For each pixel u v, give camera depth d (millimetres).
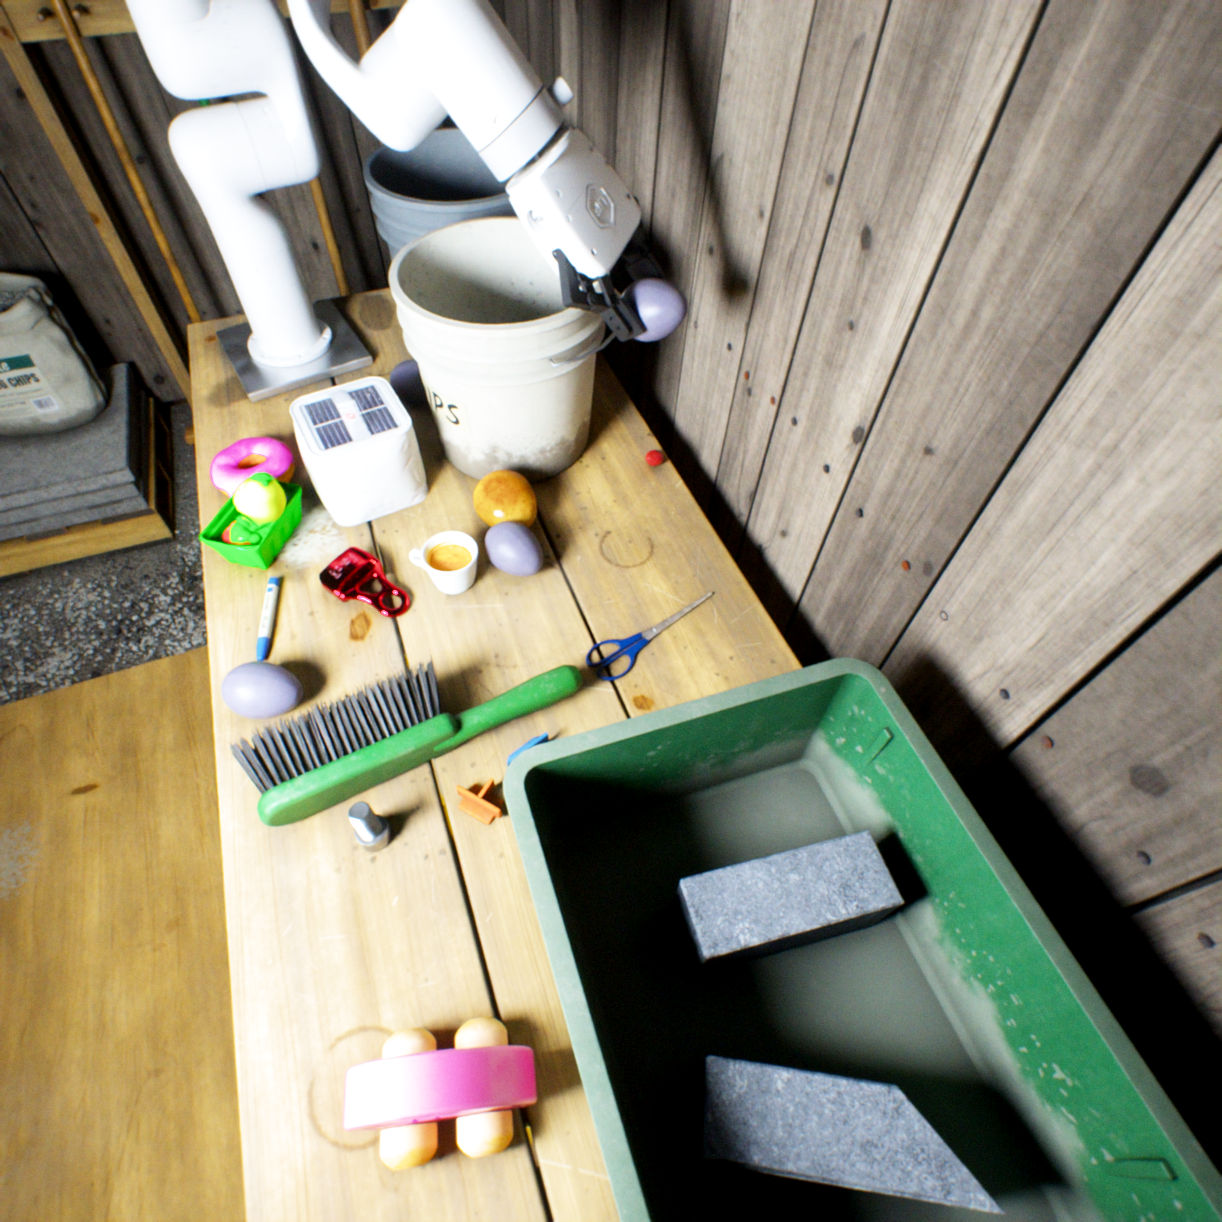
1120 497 456
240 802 688
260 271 975
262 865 653
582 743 563
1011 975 511
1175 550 433
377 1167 524
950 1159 461
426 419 1030
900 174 552
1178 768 470
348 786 663
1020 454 517
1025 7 429
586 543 890
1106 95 401
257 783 645
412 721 696
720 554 881
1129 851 524
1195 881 507
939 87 499
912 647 695
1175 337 400
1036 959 485
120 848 1453
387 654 790
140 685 1680
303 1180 519
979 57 465
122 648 1751
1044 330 474
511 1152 530
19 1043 1250
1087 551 488
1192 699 448
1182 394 405
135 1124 1184
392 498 898
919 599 668
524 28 1238
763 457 868
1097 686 512
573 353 815
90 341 2022
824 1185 515
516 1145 533
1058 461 490
